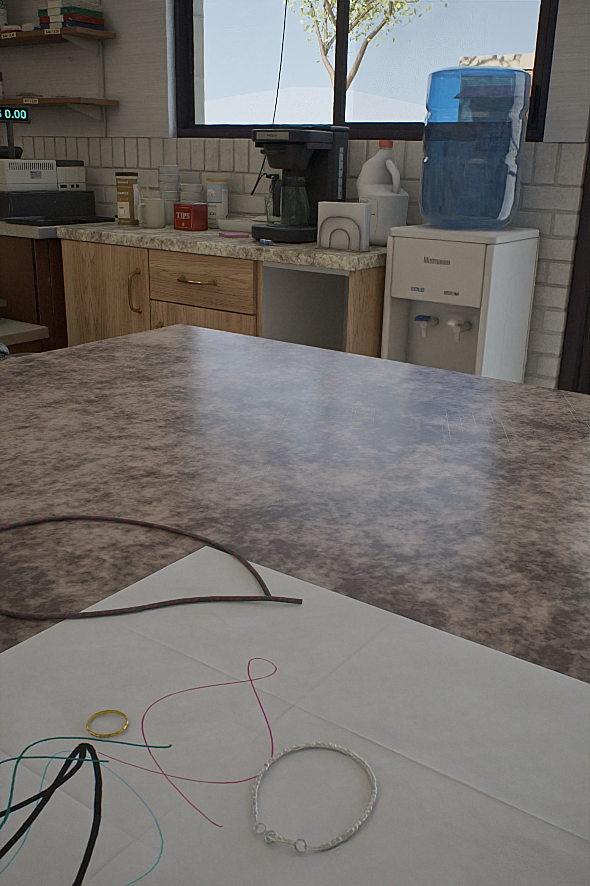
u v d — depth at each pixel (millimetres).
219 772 359
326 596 505
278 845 322
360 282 2274
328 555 559
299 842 321
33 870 308
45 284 2956
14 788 348
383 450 761
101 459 722
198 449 752
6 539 571
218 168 3009
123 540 573
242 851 319
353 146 2672
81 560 544
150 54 3051
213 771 360
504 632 473
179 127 3109
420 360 2462
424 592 514
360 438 792
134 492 654
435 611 493
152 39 3028
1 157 3137
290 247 2407
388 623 477
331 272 2285
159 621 474
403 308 2404
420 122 2569
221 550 562
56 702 402
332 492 663
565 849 324
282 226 2526
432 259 2223
